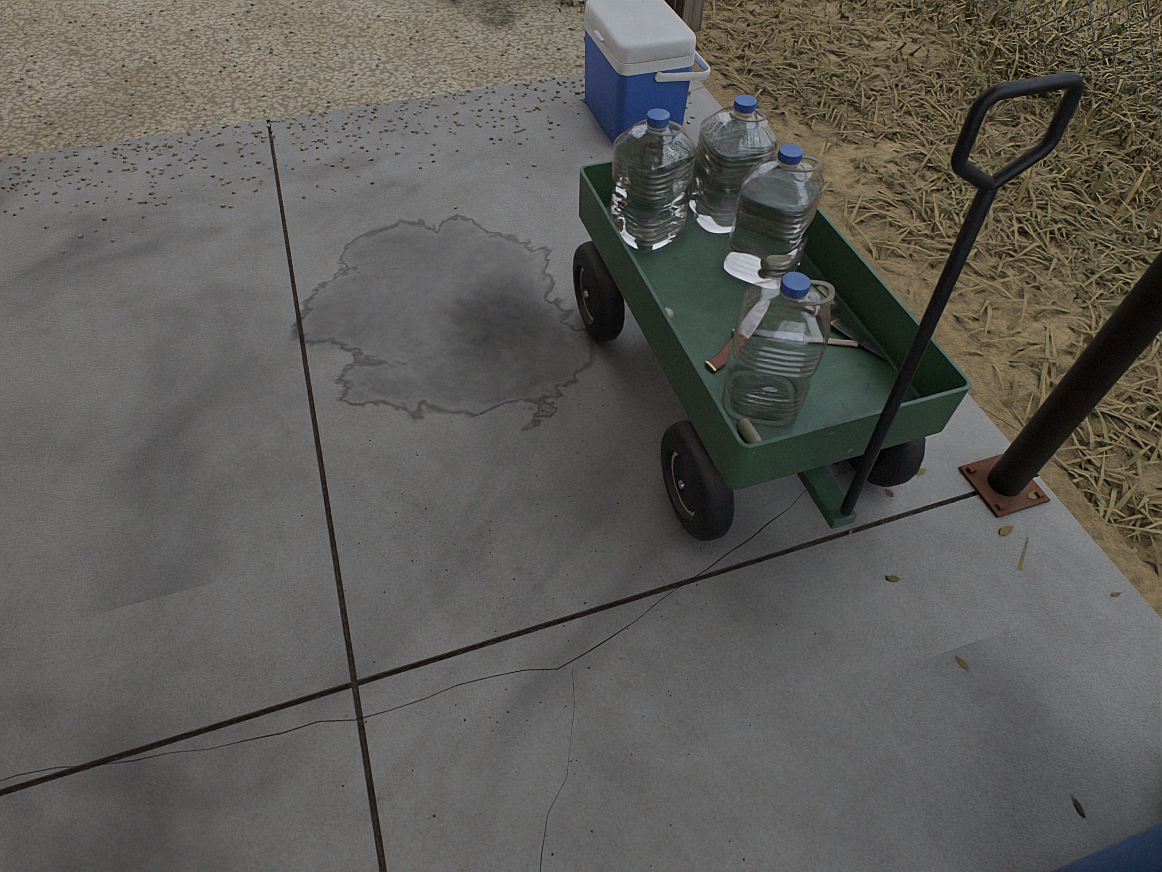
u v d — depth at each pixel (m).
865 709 1.372
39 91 2.644
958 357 1.933
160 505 1.607
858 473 1.319
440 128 2.552
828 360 1.524
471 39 2.957
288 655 1.411
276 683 1.378
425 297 2.029
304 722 1.336
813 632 1.462
